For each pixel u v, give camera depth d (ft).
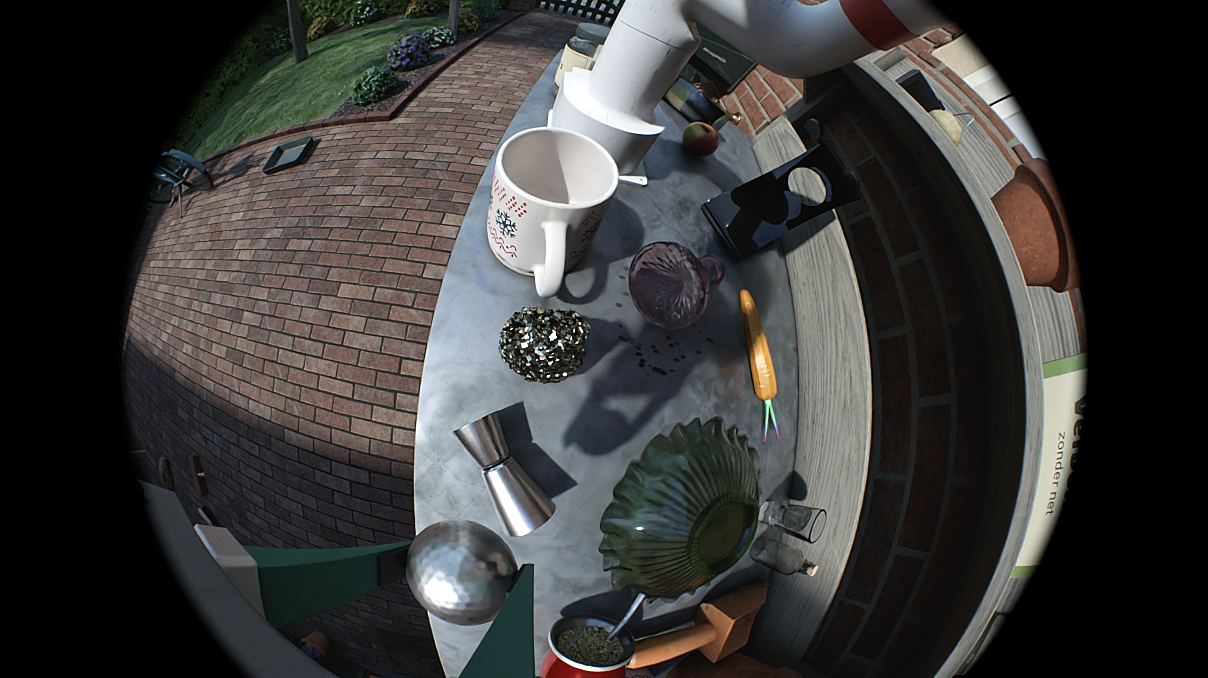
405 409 2.808
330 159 2.513
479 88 3.808
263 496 1.497
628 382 0.818
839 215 1.107
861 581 0.595
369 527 2.278
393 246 2.982
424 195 3.216
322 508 2.014
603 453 0.756
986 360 0.316
